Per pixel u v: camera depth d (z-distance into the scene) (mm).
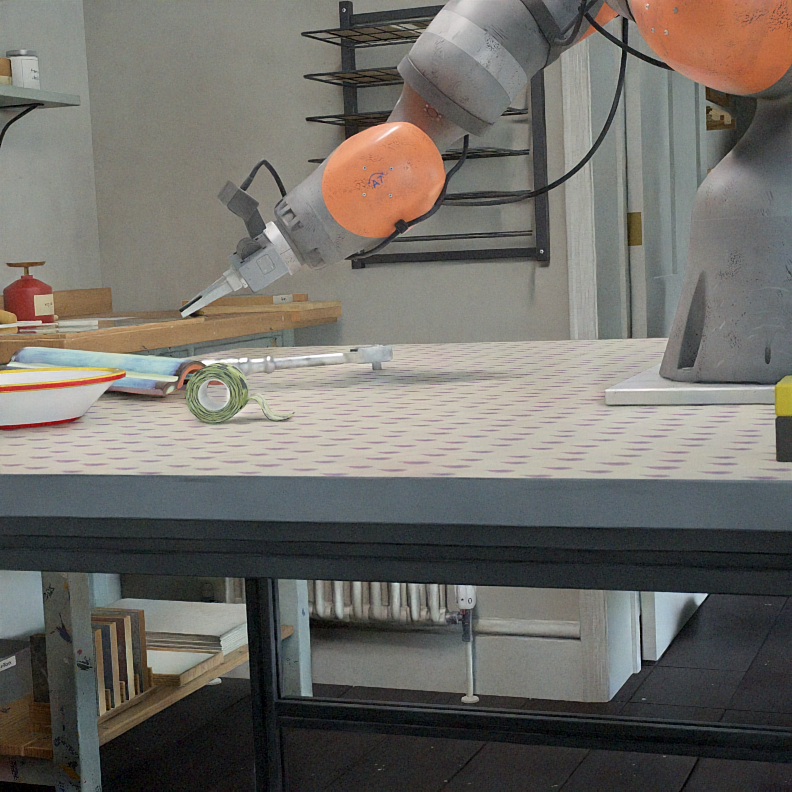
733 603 4130
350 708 2600
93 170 3636
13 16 3348
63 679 2497
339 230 1787
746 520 983
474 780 2853
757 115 1551
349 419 1441
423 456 1159
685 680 3434
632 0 1570
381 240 1828
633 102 3444
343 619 3429
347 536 1091
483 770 2905
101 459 1230
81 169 3589
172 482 1124
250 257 1774
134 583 3722
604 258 3286
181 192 3558
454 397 1606
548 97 3214
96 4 3587
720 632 3835
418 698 3387
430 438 1268
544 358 2095
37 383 1442
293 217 1791
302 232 1783
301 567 1106
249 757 3043
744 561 1007
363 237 1802
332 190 1780
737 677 3440
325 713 2617
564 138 3188
